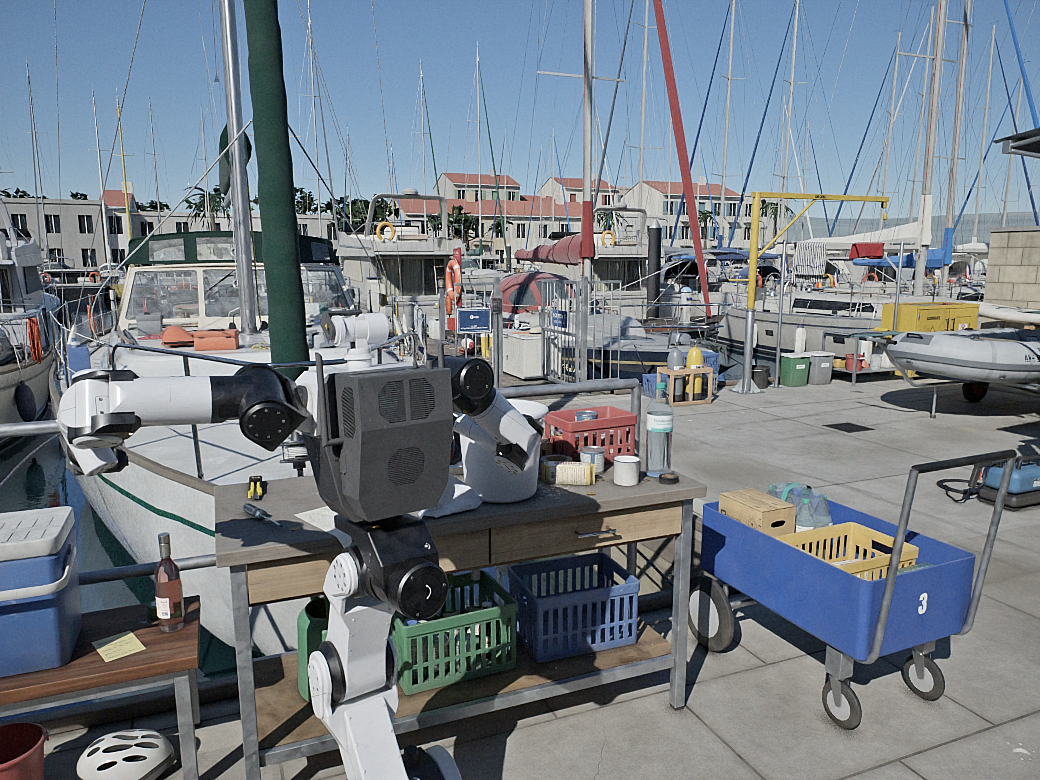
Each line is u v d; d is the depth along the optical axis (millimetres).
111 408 1285
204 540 3676
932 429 6811
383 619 1700
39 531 2024
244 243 7388
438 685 2380
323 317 1545
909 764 2316
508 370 9963
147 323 7496
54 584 1947
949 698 2662
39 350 10060
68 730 2478
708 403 8029
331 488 1494
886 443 6303
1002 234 10346
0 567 1940
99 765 2176
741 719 2543
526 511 2201
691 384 7903
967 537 4188
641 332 12379
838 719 2496
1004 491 2354
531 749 2390
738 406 7879
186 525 3753
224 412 1374
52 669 2034
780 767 2304
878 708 2604
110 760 2181
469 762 2329
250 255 7616
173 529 3851
